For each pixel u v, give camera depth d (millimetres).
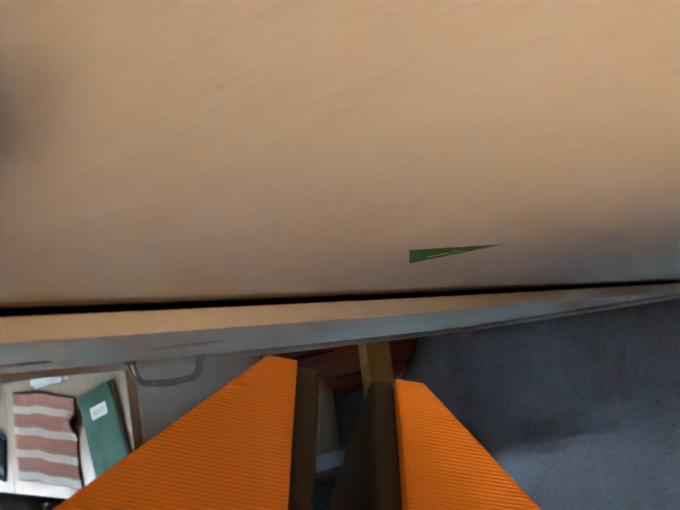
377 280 677
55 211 263
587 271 929
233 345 1061
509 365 2004
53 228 290
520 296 1007
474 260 617
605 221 484
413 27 151
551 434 1922
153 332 575
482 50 168
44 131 181
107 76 154
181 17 133
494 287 988
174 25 136
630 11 154
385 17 145
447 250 522
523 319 1892
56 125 178
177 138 202
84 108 170
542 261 709
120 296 542
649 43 174
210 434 54
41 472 2164
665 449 1726
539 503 1940
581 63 183
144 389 1900
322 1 135
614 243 632
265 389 59
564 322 1902
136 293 537
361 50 160
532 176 313
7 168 205
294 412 59
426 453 57
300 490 52
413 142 238
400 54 165
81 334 529
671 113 239
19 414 2254
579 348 1875
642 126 252
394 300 803
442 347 2143
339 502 67
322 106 193
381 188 299
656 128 257
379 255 505
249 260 448
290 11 137
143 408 1887
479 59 173
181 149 213
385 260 537
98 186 239
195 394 2015
